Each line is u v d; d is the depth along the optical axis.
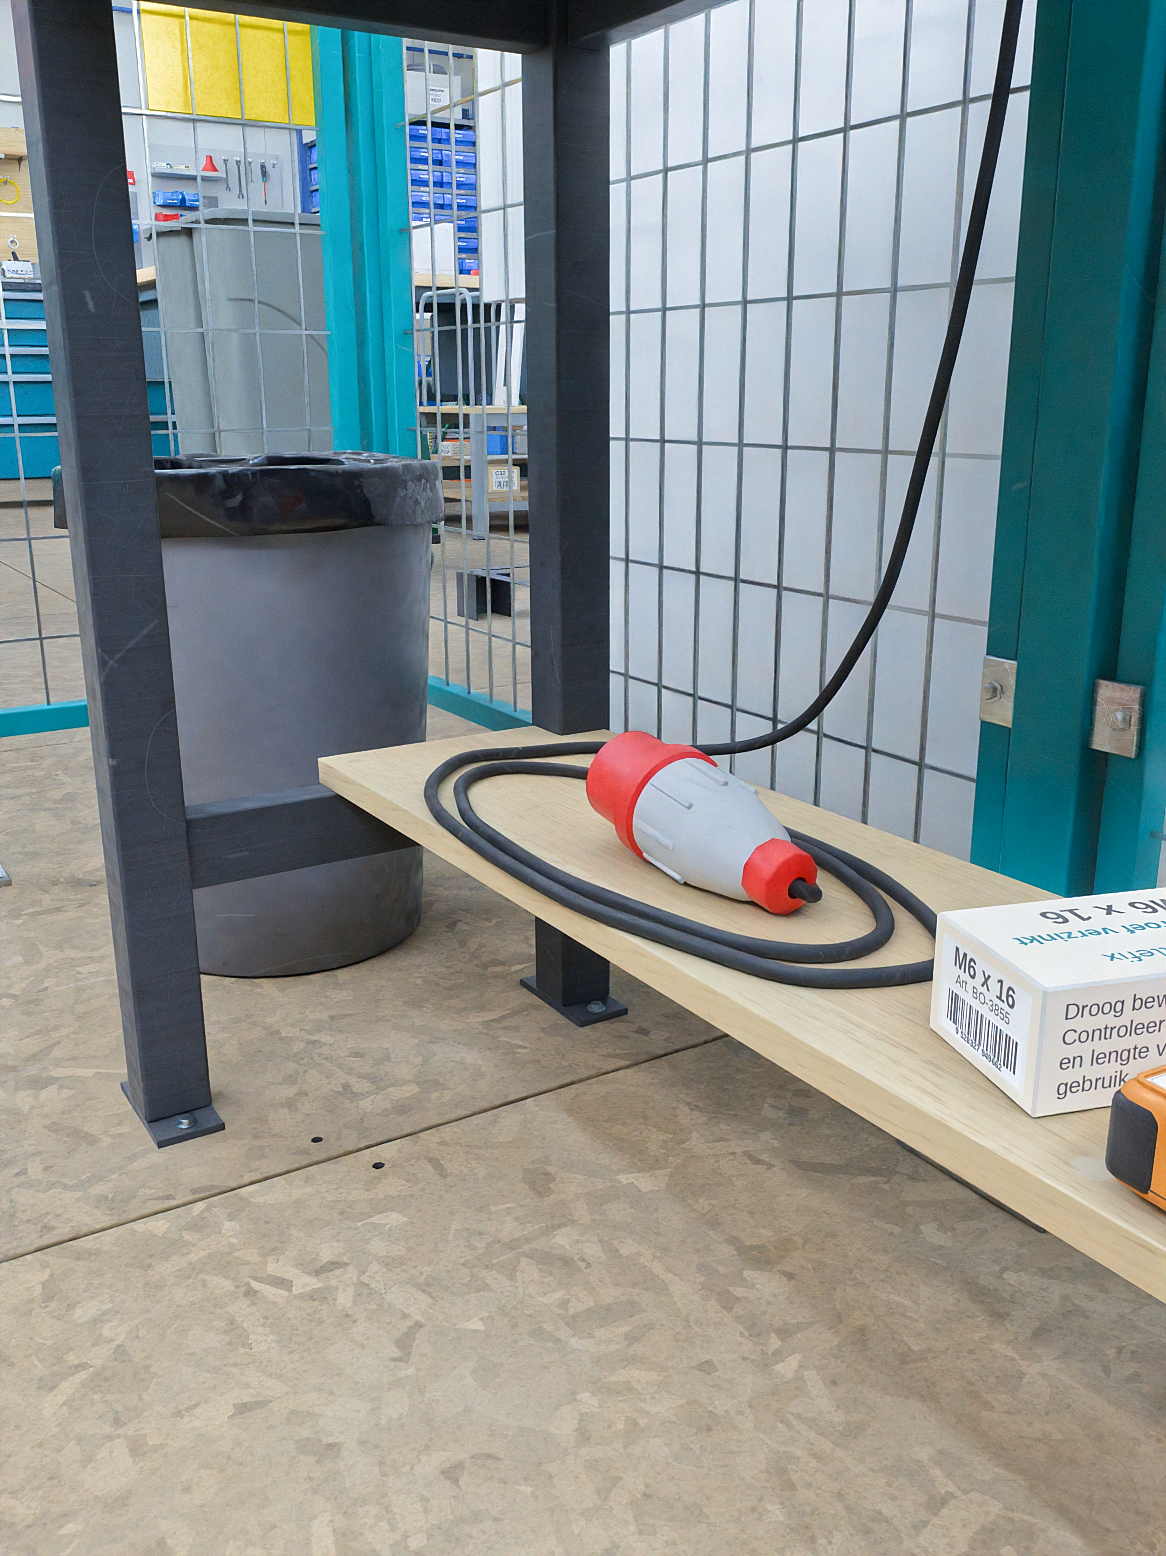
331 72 1.397
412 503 1.087
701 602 1.315
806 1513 0.600
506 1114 0.932
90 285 0.771
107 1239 0.797
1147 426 0.713
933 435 0.774
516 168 2.660
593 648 1.011
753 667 1.262
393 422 1.480
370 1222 0.812
